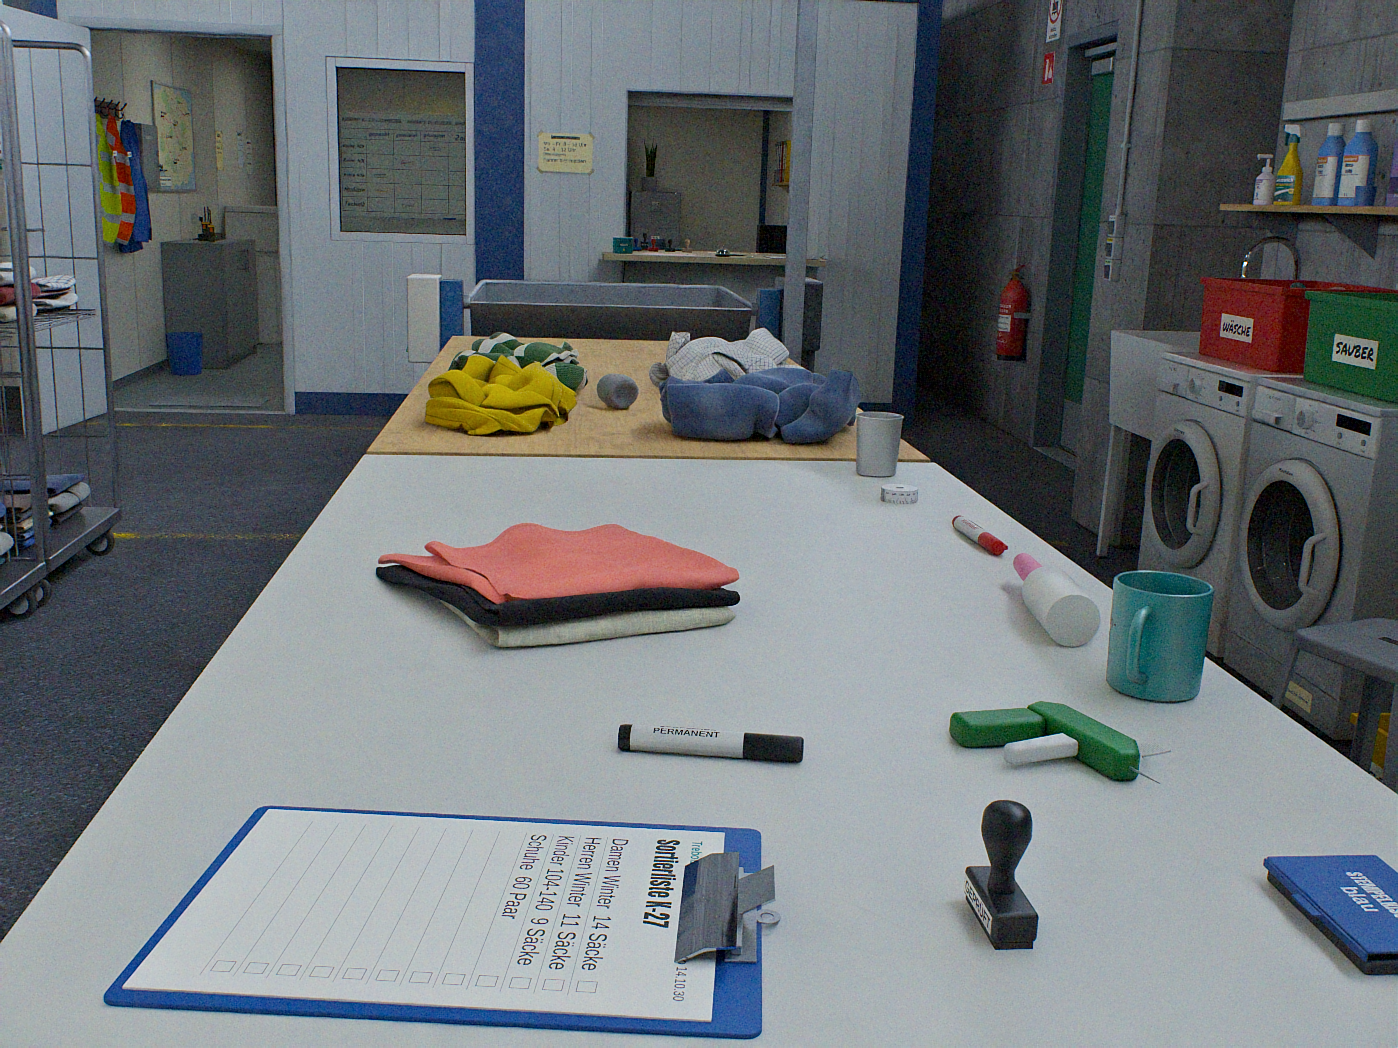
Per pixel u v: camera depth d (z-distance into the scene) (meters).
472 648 1.247
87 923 0.766
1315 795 0.992
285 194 7.648
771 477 2.063
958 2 9.179
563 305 3.960
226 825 0.888
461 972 0.723
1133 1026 0.703
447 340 3.945
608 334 4.044
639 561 1.458
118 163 8.262
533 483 1.963
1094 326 5.633
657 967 0.734
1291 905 0.832
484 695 1.132
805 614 1.385
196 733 1.034
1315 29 4.837
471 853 0.853
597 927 0.772
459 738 1.042
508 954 0.741
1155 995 0.731
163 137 9.484
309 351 7.875
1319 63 4.809
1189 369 4.268
